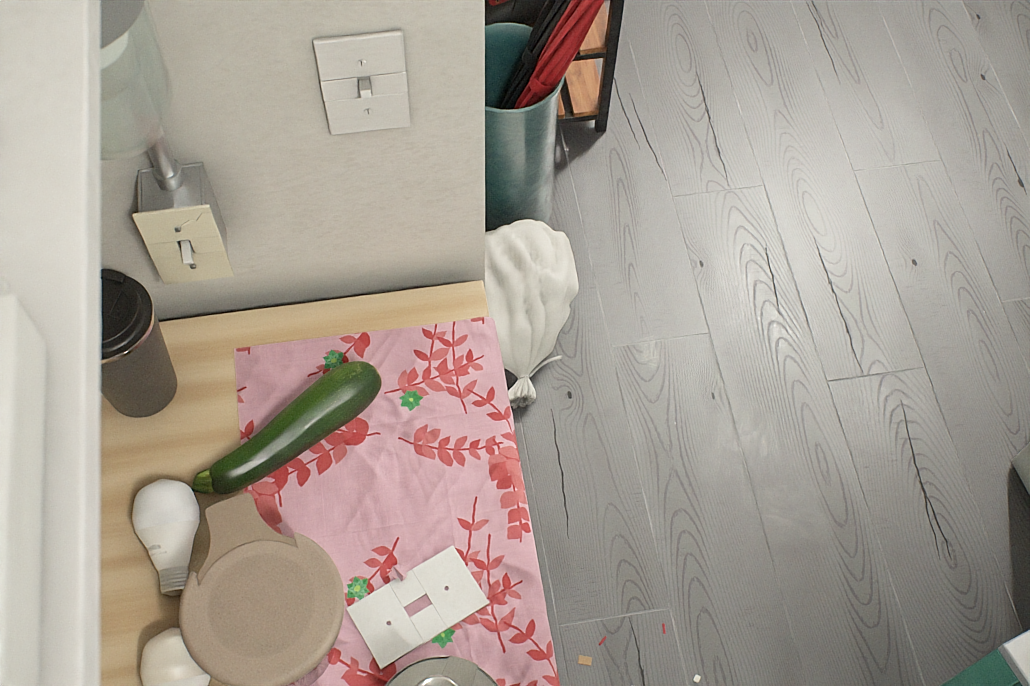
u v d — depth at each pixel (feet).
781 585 6.598
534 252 6.908
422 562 3.569
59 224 1.468
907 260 7.637
